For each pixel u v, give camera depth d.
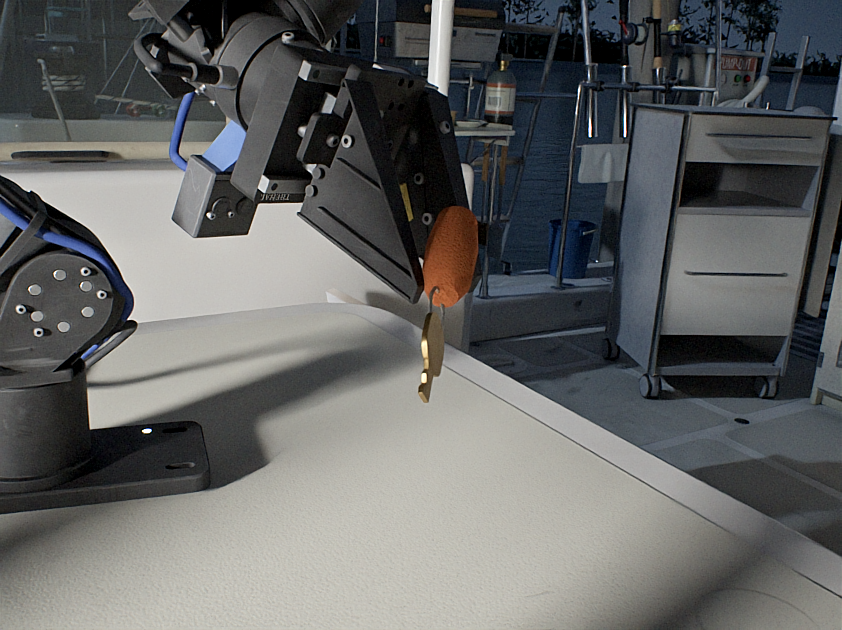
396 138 0.419
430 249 0.372
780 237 2.406
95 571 0.389
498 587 0.391
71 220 0.452
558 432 0.564
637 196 2.610
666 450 2.196
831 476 2.094
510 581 0.396
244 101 0.413
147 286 1.184
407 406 0.593
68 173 1.101
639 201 2.594
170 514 0.440
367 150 0.358
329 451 0.519
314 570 0.397
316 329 0.755
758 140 2.315
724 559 0.424
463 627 0.362
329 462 0.504
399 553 0.414
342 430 0.549
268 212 1.249
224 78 0.401
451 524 0.443
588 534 0.440
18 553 0.399
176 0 0.394
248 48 0.407
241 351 0.689
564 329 3.195
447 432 0.554
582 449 0.539
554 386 2.602
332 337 0.735
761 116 2.273
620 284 2.736
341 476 0.488
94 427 0.537
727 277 2.424
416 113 0.411
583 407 2.450
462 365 0.682
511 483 0.490
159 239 1.175
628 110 3.146
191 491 0.454
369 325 0.774
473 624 0.365
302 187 0.398
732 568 0.416
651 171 2.509
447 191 0.405
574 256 3.324
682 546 0.433
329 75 0.366
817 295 2.522
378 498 0.465
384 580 0.392
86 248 0.407
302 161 0.375
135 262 1.166
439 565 0.406
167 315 1.211
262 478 0.482
